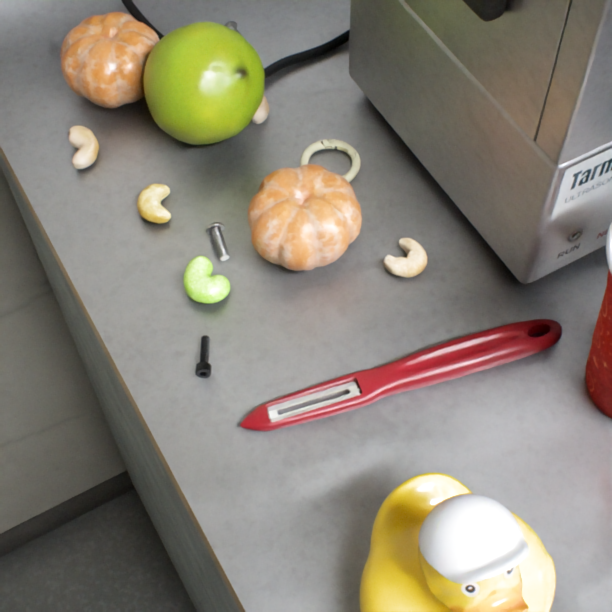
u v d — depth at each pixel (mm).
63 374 1087
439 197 559
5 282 926
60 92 605
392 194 561
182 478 467
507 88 443
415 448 475
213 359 502
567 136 418
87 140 569
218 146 581
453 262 535
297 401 483
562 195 455
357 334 510
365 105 598
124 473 1332
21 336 999
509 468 469
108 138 584
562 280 528
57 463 1224
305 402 489
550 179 444
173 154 577
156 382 495
